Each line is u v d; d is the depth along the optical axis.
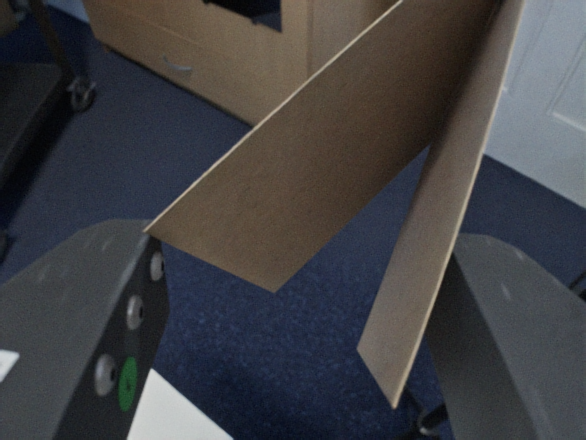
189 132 1.498
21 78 1.380
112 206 1.339
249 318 1.147
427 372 1.067
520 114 1.250
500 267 0.085
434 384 1.051
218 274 1.215
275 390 1.050
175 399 0.332
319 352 1.098
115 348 0.072
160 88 1.622
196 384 1.057
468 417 0.076
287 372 1.073
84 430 0.060
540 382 0.061
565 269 1.210
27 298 0.072
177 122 1.525
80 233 0.089
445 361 0.089
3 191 1.376
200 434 0.319
